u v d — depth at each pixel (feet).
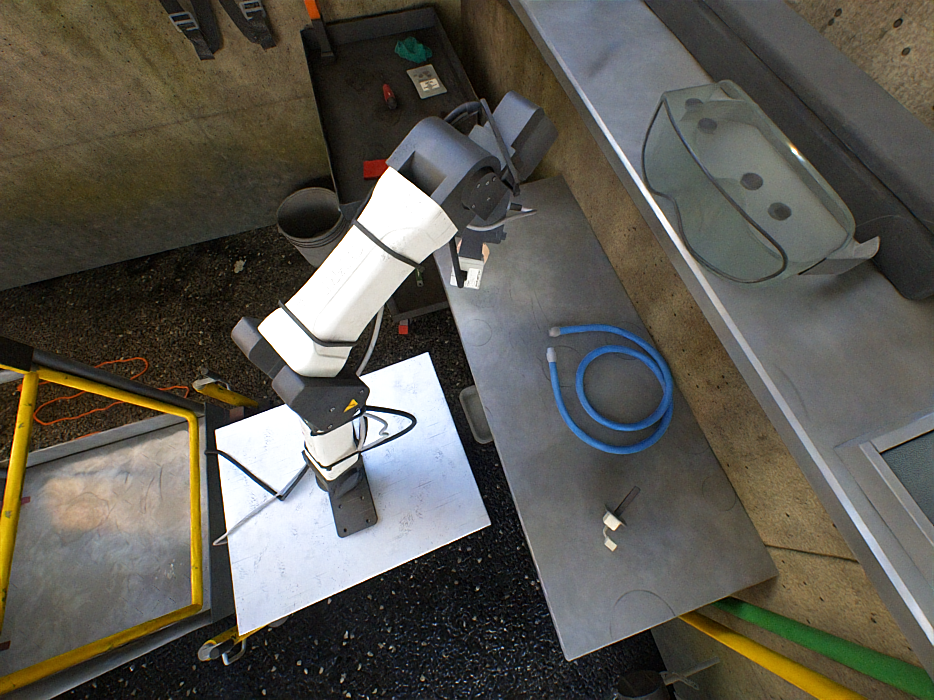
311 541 2.172
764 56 1.026
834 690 1.586
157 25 3.858
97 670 2.307
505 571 4.513
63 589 3.660
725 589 2.008
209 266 6.256
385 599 4.409
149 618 3.567
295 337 1.028
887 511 0.688
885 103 0.917
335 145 3.697
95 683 4.121
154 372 5.531
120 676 4.144
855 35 1.119
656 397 2.421
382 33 4.371
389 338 5.722
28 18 3.544
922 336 0.847
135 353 5.651
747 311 0.875
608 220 2.702
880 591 0.697
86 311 5.937
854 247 0.941
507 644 4.235
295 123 5.150
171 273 6.207
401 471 2.319
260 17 3.855
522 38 3.195
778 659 1.882
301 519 2.217
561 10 1.358
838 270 0.879
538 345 2.568
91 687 4.108
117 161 4.887
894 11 1.027
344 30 4.233
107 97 4.260
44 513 3.931
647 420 2.308
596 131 1.157
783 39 1.020
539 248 2.883
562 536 2.111
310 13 3.744
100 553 3.783
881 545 0.686
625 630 1.940
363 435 1.630
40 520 3.905
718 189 0.783
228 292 6.058
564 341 2.578
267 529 2.198
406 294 5.428
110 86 4.181
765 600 2.222
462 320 2.646
